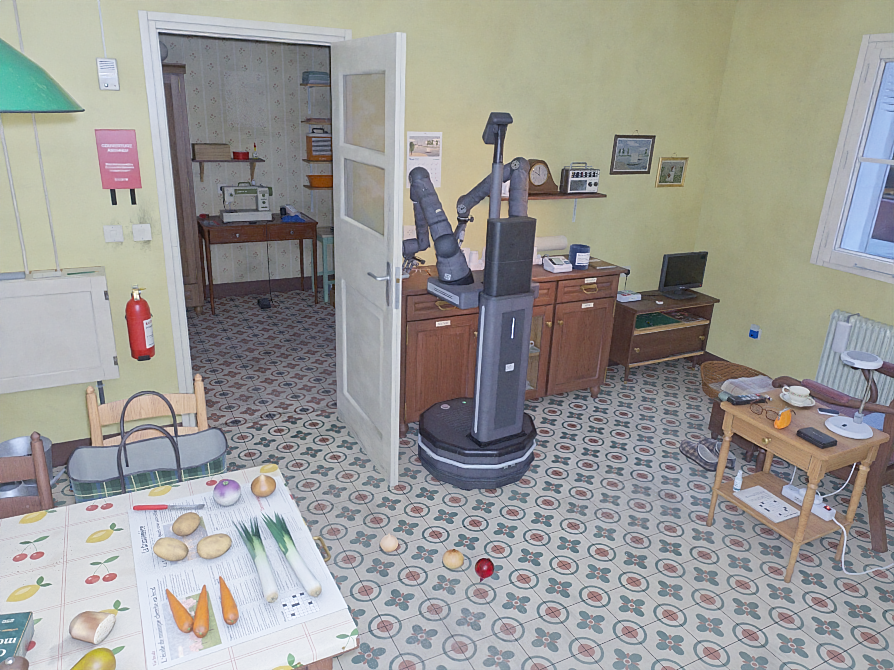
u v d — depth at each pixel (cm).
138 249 310.6
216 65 537.9
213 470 196.8
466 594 254.0
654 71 414.9
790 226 412.4
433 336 350.6
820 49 382.2
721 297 466.2
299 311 571.2
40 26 266.9
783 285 421.7
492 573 260.3
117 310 315.0
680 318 467.4
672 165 446.0
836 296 391.4
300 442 358.3
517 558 275.3
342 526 290.5
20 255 289.4
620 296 442.9
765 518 274.9
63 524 165.8
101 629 130.7
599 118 407.2
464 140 369.9
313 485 319.8
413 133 354.4
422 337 347.8
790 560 264.9
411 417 360.9
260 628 136.5
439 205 298.5
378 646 228.2
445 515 301.5
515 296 293.2
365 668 219.2
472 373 370.5
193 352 472.8
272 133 575.0
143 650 130.1
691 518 307.7
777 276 424.8
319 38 317.3
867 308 376.1
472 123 368.8
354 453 349.9
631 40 399.6
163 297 322.8
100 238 301.7
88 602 141.4
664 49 413.0
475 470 313.0
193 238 525.7
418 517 299.2
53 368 294.2
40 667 125.2
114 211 300.8
